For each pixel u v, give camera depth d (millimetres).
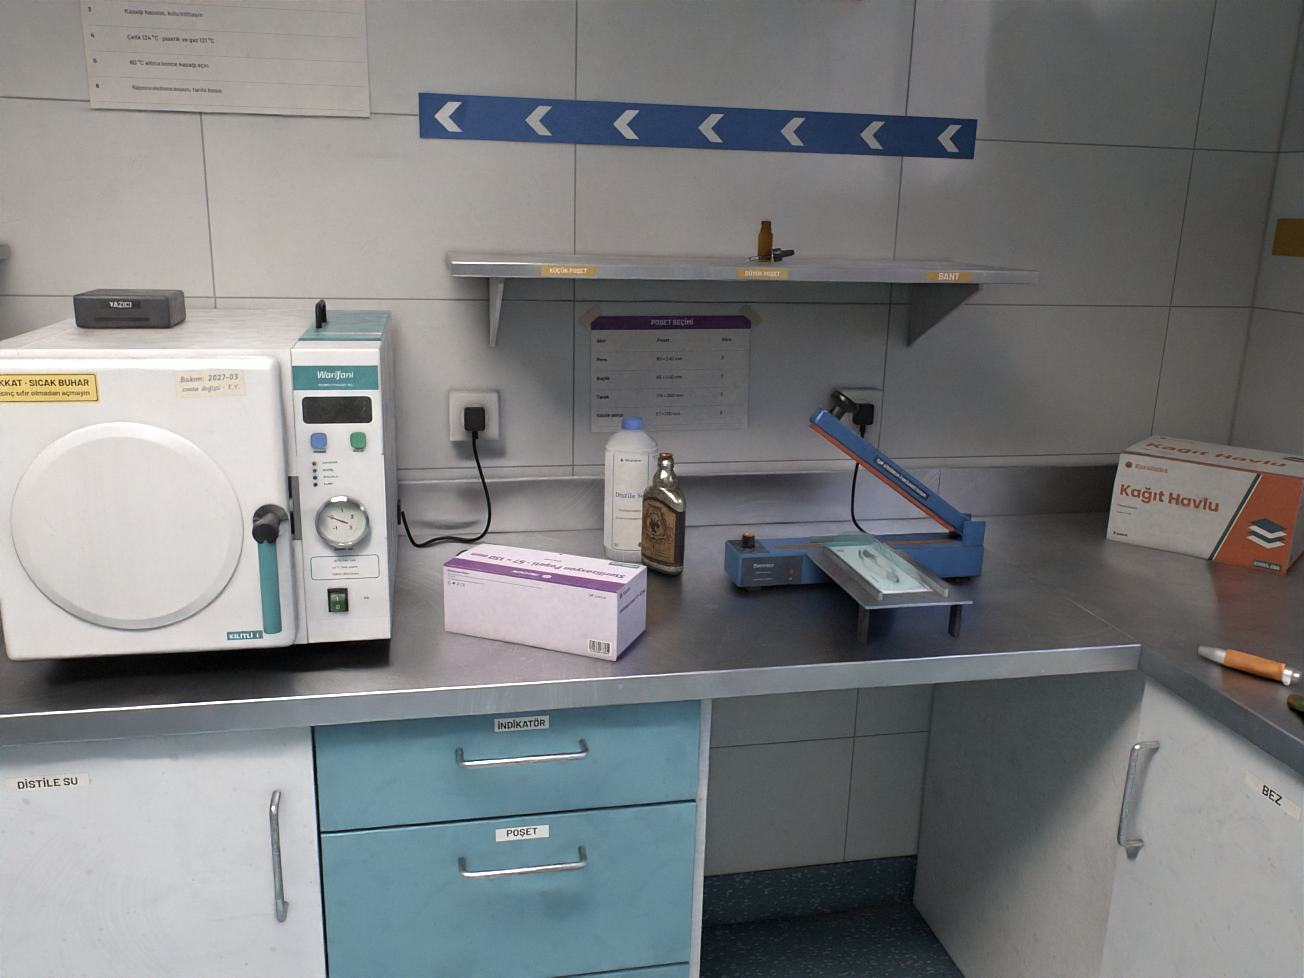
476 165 1795
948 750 2189
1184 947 1479
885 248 1977
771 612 1598
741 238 1918
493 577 1444
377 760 1349
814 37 1853
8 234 1681
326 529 1348
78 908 1319
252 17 1670
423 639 1464
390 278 1814
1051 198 2018
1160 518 1945
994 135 1964
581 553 1847
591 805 1428
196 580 1281
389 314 1731
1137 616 1622
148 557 1261
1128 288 2099
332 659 1392
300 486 1330
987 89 1939
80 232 1700
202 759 1303
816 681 1423
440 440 1902
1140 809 1564
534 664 1394
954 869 2177
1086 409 2149
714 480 2011
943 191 1972
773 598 1656
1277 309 2103
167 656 1388
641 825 1451
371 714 1308
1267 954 1330
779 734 2199
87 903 1320
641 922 1491
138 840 1313
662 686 1379
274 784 1330
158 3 1639
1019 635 1535
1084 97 1980
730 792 2211
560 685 1350
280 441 1271
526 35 1759
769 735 2195
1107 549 1950
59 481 1220
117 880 1320
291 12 1679
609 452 1768
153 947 1353
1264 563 1846
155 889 1333
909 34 1885
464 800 1388
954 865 2177
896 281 1681
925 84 1914
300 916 1383
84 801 1286
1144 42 1976
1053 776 1818
